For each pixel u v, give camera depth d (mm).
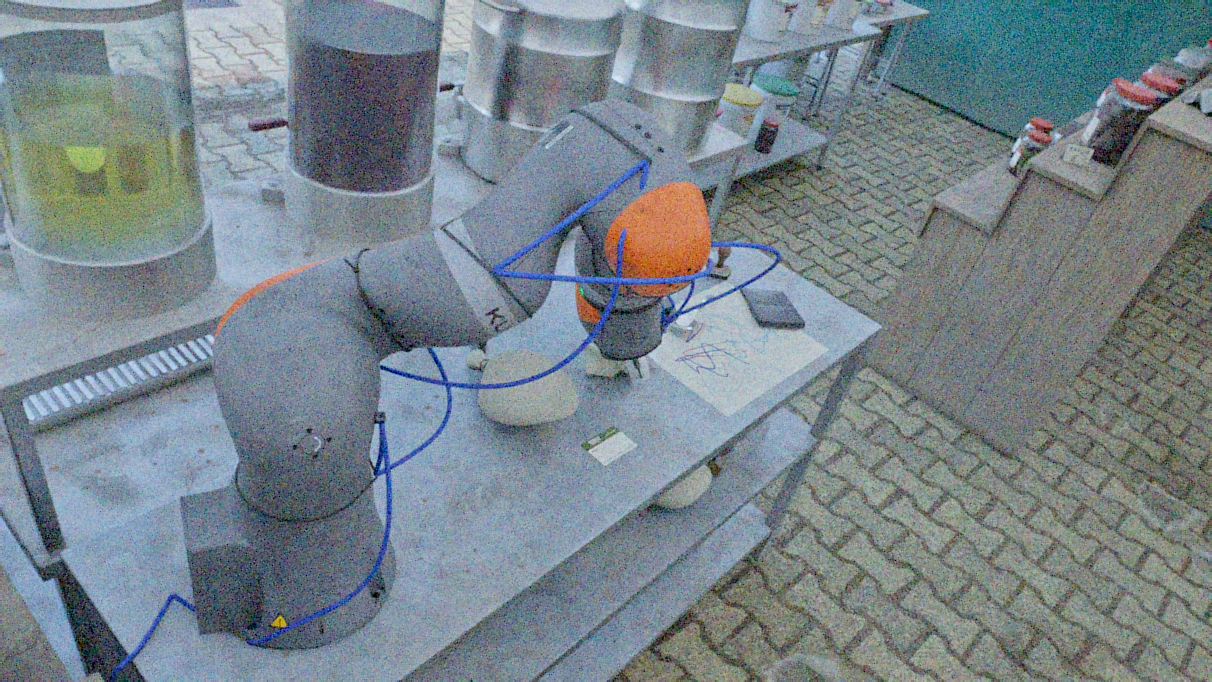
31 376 994
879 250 4174
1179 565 2819
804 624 2311
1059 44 5550
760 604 2331
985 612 2479
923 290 3084
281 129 3865
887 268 4043
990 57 5845
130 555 1104
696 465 1473
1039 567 2676
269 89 4155
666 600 2104
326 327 865
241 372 831
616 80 1774
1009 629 2448
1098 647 2465
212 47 4395
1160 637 2548
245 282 1211
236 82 4138
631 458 1439
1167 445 3368
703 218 887
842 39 4058
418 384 1589
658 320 1217
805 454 2129
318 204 1308
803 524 2607
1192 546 2911
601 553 1722
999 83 5860
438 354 1668
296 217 1350
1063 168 2682
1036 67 5681
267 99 4068
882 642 2317
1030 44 5655
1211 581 2791
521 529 1272
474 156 1586
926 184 4979
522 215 878
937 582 2532
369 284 887
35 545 1173
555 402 1349
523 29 1406
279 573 1000
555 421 1471
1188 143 2391
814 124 5370
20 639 774
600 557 1713
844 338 1875
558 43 1417
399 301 882
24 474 1068
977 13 5793
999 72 5829
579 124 899
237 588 1018
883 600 2434
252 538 978
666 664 2123
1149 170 2478
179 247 1098
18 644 770
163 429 1379
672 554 1759
